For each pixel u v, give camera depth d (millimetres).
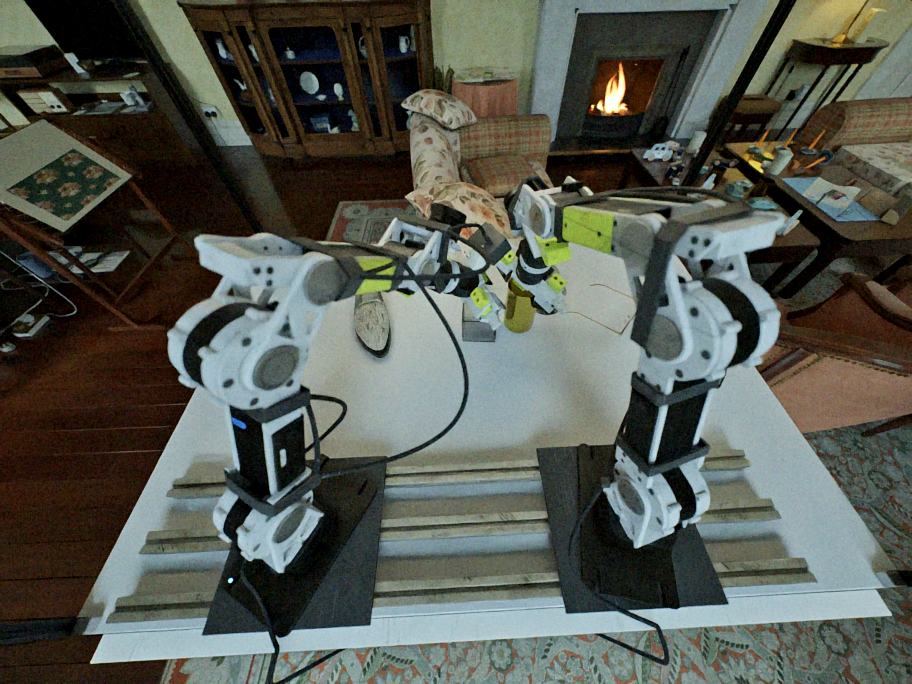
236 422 323
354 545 487
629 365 717
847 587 477
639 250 274
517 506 549
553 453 566
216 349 239
